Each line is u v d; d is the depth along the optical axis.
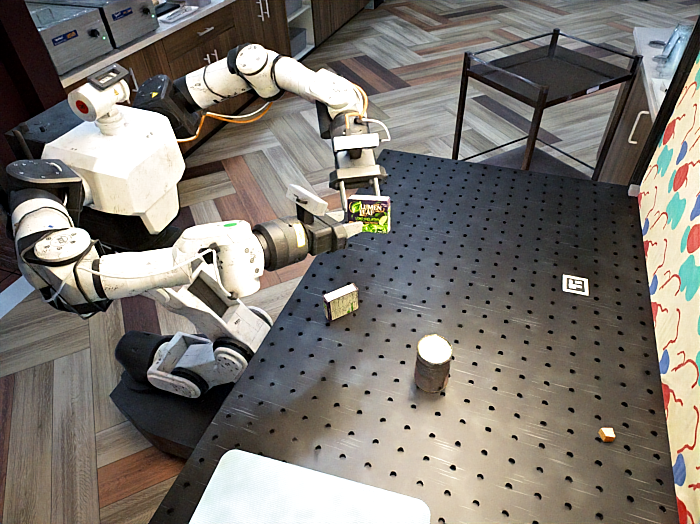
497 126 3.582
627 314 1.175
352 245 1.404
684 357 0.947
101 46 2.440
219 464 0.923
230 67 1.145
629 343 1.110
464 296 1.237
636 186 1.536
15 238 0.797
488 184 1.619
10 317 2.290
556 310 1.192
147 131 1.079
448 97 3.993
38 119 1.083
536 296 1.229
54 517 1.604
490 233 1.425
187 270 0.763
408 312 1.202
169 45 2.883
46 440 1.812
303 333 1.163
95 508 1.621
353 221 0.987
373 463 0.919
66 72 2.316
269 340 1.150
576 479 0.884
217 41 3.306
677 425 0.913
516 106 3.825
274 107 3.956
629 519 0.831
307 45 4.785
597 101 3.846
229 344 1.385
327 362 1.097
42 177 0.889
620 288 1.241
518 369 1.066
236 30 3.486
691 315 0.958
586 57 2.271
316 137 3.544
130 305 2.324
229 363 1.392
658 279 1.187
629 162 2.126
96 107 0.956
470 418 0.982
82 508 1.623
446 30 5.310
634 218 1.456
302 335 1.158
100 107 0.966
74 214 0.966
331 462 0.923
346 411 1.003
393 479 0.895
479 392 1.026
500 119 3.665
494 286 1.261
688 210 1.094
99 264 0.737
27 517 1.606
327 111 1.070
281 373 1.079
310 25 4.674
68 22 2.242
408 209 1.528
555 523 0.830
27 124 1.064
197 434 1.630
